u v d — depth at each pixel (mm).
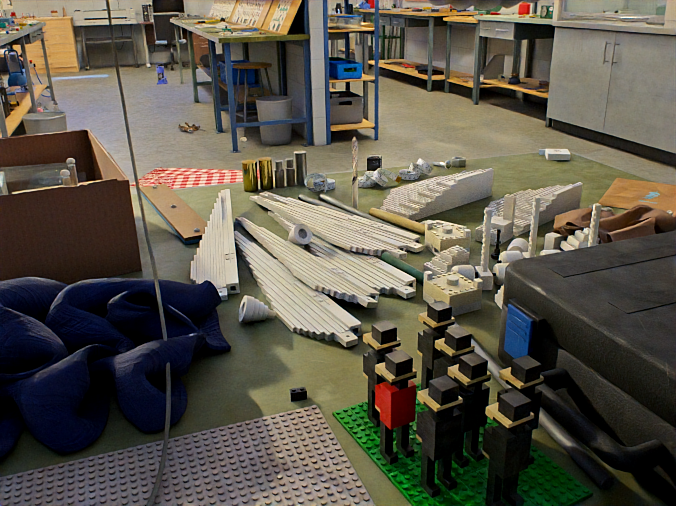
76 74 10464
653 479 495
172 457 548
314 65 5018
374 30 5072
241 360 697
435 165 1444
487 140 5320
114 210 882
